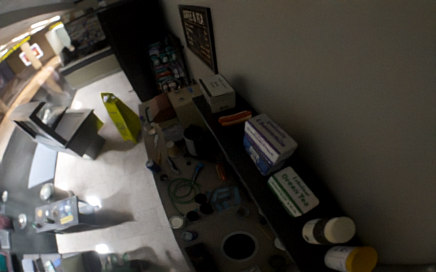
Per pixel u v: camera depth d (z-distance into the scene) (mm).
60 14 2701
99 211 1705
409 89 139
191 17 777
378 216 250
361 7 136
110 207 1746
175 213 882
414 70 119
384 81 175
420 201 146
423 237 122
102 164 2171
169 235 1534
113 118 2032
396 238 191
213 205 903
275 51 386
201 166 1058
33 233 1336
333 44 228
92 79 3791
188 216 798
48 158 2306
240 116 616
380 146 224
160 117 918
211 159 1100
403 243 169
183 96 947
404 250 160
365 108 231
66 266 786
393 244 197
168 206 911
